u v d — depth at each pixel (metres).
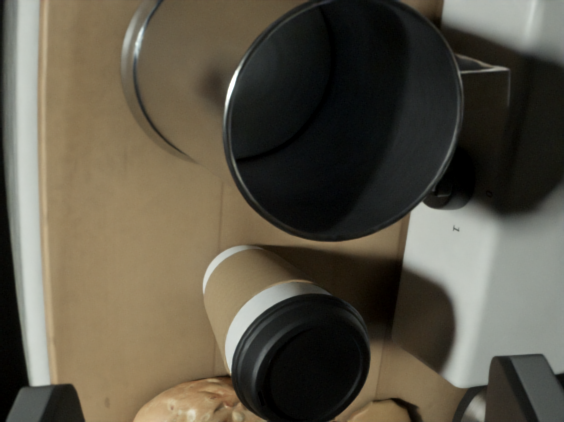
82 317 0.387
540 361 0.103
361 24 0.305
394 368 0.501
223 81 0.233
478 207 0.385
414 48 0.270
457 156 0.377
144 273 0.391
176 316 0.412
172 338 0.418
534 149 0.365
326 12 0.339
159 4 0.308
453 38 0.369
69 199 0.352
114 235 0.372
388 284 0.464
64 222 0.357
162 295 0.402
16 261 0.543
